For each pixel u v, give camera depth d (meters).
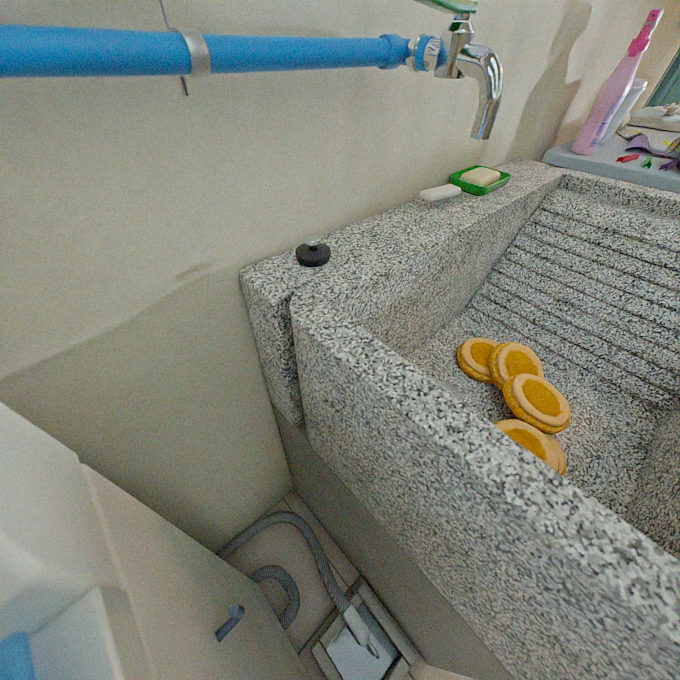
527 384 0.516
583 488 0.461
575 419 0.543
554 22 0.581
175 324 0.374
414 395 0.264
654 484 0.425
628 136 0.939
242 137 0.312
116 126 0.245
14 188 0.226
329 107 0.359
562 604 0.219
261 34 0.278
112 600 0.152
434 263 0.483
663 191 0.629
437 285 0.539
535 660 0.292
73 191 0.248
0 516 0.119
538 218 0.687
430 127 0.499
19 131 0.215
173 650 0.178
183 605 0.229
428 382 0.274
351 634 0.732
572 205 0.664
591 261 0.629
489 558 0.264
